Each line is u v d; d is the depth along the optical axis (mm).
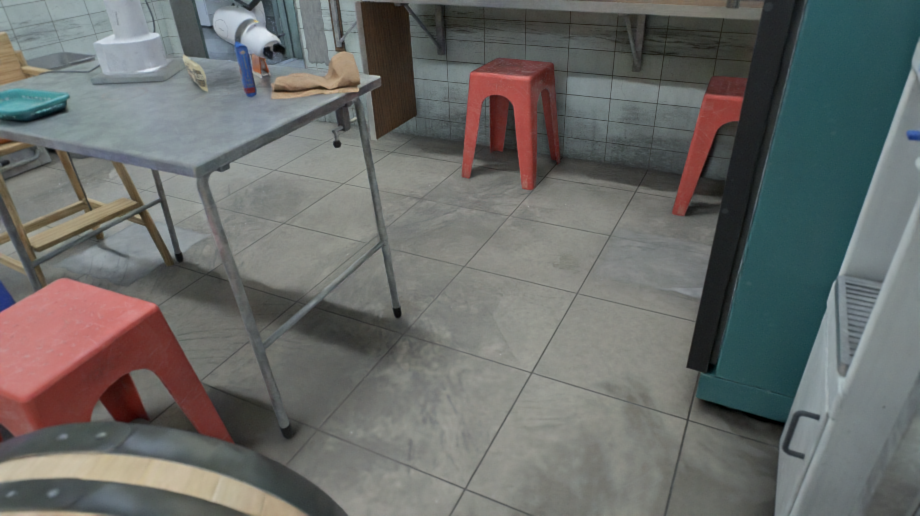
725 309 1325
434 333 1758
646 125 2600
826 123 1050
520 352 1674
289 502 686
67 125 1236
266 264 2117
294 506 688
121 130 1198
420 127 3132
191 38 3662
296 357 1689
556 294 1903
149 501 592
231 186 2694
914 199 948
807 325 1246
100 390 1048
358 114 1502
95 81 1500
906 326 758
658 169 2672
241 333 1790
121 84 1498
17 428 986
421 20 2832
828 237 1142
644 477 1311
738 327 1319
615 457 1359
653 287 1916
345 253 2163
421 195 2547
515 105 2428
